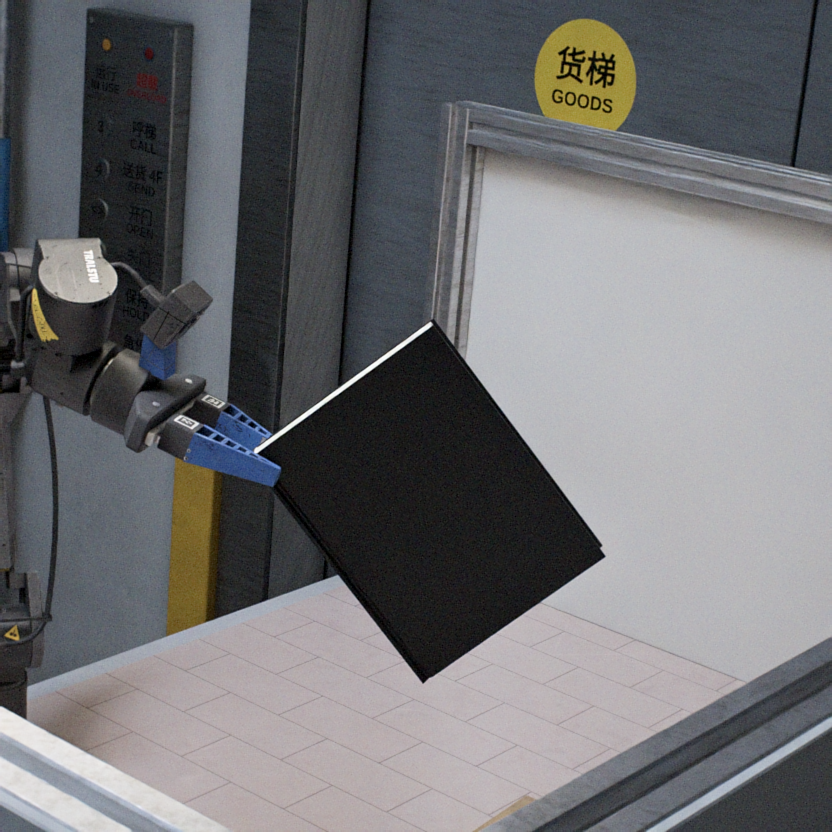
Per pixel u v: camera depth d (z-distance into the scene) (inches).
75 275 55.52
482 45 99.50
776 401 81.82
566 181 86.61
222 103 104.37
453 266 89.58
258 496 107.54
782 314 80.88
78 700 78.24
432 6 101.00
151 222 107.46
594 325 87.06
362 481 56.69
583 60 95.88
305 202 103.21
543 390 89.54
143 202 107.55
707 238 82.52
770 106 90.07
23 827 25.48
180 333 56.18
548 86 97.44
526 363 89.88
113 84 107.30
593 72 95.66
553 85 97.25
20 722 27.89
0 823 25.79
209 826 25.57
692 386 84.34
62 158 113.04
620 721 80.63
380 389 56.09
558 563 57.16
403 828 70.75
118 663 82.08
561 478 89.79
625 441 87.12
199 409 58.07
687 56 92.28
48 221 114.81
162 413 55.94
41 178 114.49
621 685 83.97
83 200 110.55
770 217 80.42
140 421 55.12
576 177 86.23
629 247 85.11
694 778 28.01
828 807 30.67
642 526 87.37
